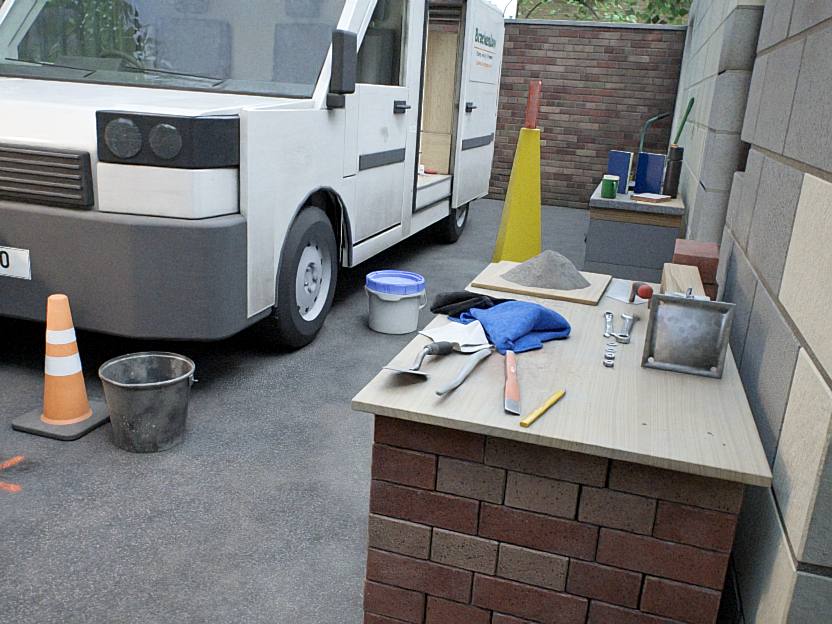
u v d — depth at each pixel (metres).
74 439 2.523
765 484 0.992
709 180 2.934
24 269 2.757
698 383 1.306
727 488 1.039
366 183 3.922
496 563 1.179
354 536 2.097
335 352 3.522
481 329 1.442
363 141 3.794
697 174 3.446
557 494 1.117
